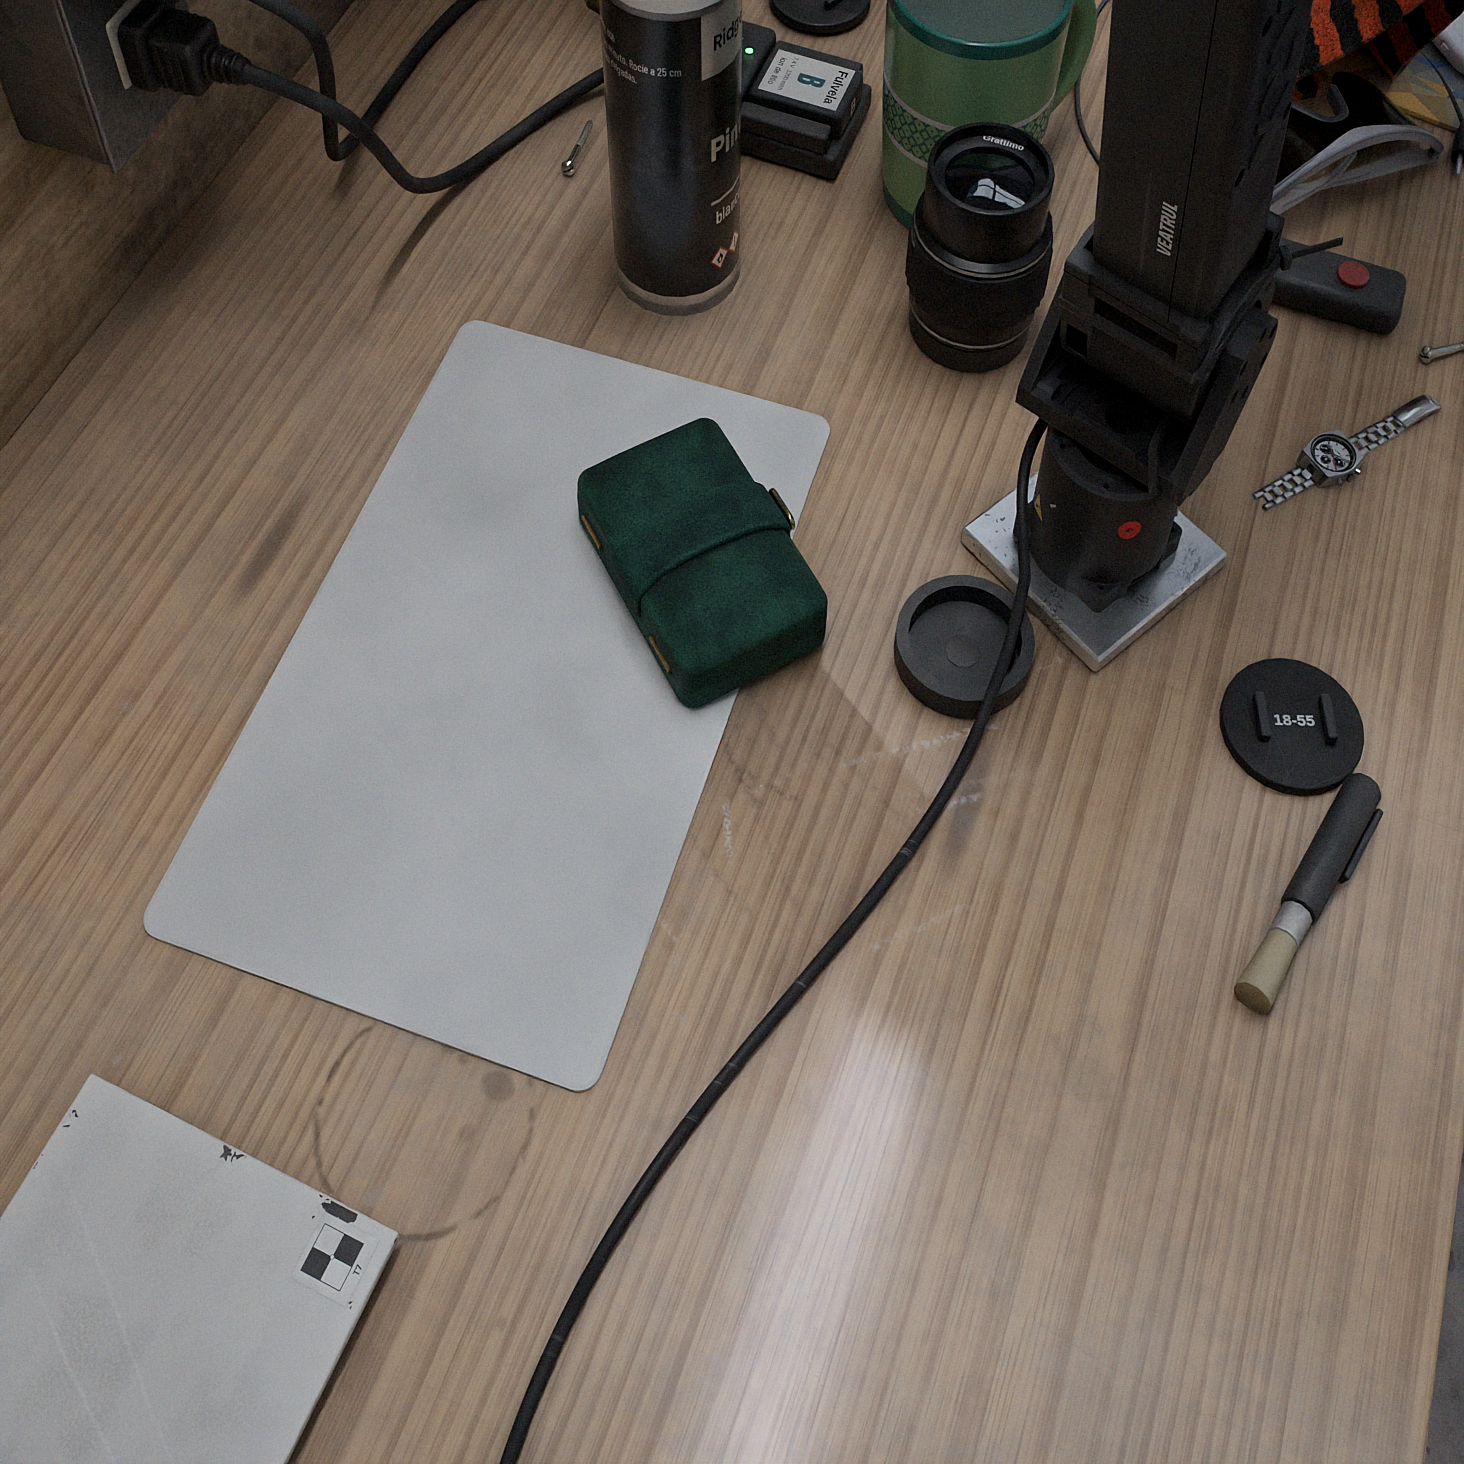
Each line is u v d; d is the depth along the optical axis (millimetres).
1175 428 671
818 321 810
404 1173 584
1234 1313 561
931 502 750
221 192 856
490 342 798
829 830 659
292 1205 565
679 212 765
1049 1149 591
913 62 770
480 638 705
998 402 783
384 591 718
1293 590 725
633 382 785
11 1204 564
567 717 684
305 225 843
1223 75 506
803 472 756
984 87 763
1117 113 550
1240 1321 560
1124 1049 611
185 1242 558
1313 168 822
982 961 630
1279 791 670
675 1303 561
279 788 665
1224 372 627
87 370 788
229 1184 569
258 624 710
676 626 671
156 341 799
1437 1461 1348
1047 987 624
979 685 693
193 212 847
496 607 714
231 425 770
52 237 753
